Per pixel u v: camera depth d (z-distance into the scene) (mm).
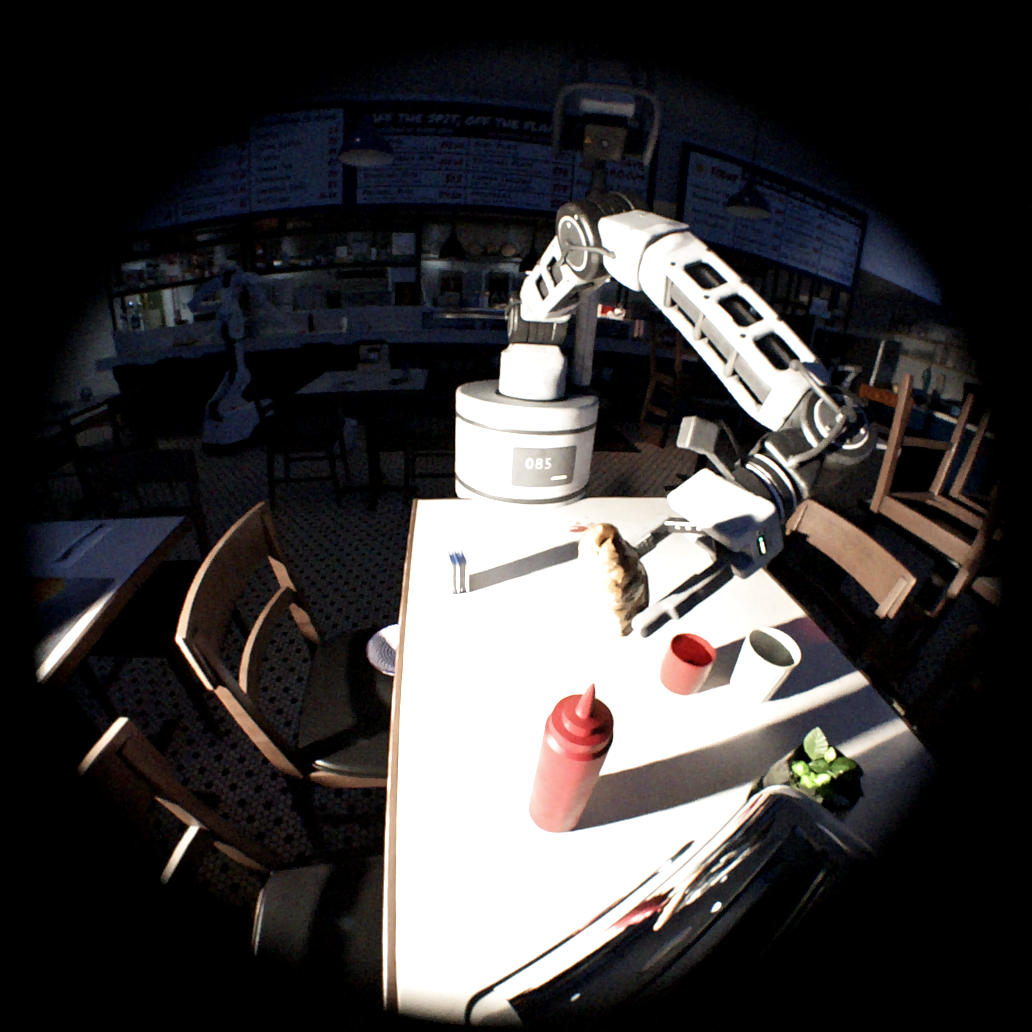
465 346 3933
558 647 582
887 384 4947
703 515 299
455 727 457
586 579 281
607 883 308
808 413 283
